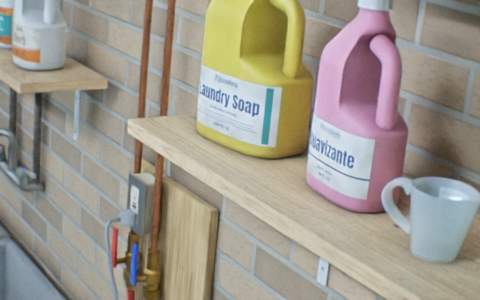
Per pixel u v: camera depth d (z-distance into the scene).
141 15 1.863
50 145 2.357
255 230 1.571
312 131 1.127
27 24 1.916
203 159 1.208
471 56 1.123
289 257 1.492
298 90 1.222
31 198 2.518
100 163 2.095
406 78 1.226
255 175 1.167
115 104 2.001
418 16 1.196
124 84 1.955
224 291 1.675
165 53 1.682
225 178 1.144
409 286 0.886
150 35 1.836
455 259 0.962
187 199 1.717
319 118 1.104
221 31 1.240
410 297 0.873
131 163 1.957
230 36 1.227
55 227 2.377
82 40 2.128
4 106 2.655
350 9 1.312
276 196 1.099
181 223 1.745
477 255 0.978
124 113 1.966
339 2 1.331
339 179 1.073
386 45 1.035
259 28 1.225
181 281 1.765
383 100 1.038
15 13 1.957
